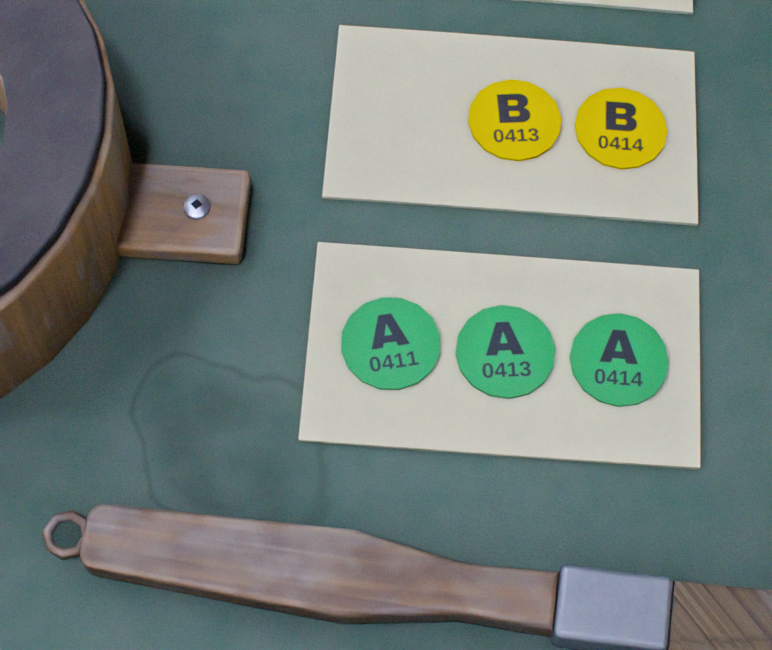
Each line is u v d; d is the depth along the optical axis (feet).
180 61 1.631
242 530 1.398
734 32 1.652
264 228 1.555
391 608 1.371
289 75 1.625
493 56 1.630
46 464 1.457
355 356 1.492
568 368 1.493
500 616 1.368
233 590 1.377
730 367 1.500
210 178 1.546
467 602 1.372
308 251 1.545
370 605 1.371
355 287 1.525
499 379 1.484
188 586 1.381
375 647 1.392
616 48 1.636
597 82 1.619
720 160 1.589
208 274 1.534
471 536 1.433
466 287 1.526
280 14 1.655
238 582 1.379
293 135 1.596
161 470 1.455
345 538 1.395
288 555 1.389
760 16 1.660
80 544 1.406
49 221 1.375
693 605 1.371
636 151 1.583
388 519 1.439
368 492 1.449
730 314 1.522
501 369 1.488
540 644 1.393
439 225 1.557
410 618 1.381
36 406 1.479
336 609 1.370
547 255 1.545
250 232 1.553
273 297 1.525
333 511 1.441
